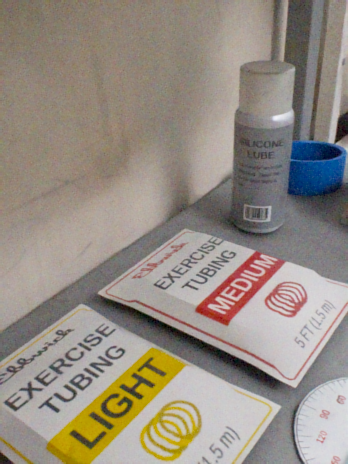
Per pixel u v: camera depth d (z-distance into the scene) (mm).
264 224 602
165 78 600
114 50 521
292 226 625
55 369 394
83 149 527
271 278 485
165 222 691
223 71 696
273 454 358
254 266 503
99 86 519
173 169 669
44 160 490
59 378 386
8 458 363
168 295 469
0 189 459
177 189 691
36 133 473
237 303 455
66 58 475
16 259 498
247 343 423
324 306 469
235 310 447
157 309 470
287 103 539
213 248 533
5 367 421
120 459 325
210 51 657
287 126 547
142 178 621
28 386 380
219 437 352
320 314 461
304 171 676
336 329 466
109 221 595
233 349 426
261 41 754
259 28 738
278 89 524
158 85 594
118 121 557
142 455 327
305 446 360
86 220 563
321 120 978
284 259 565
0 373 416
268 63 550
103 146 550
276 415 387
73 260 565
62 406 363
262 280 483
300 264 556
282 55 821
